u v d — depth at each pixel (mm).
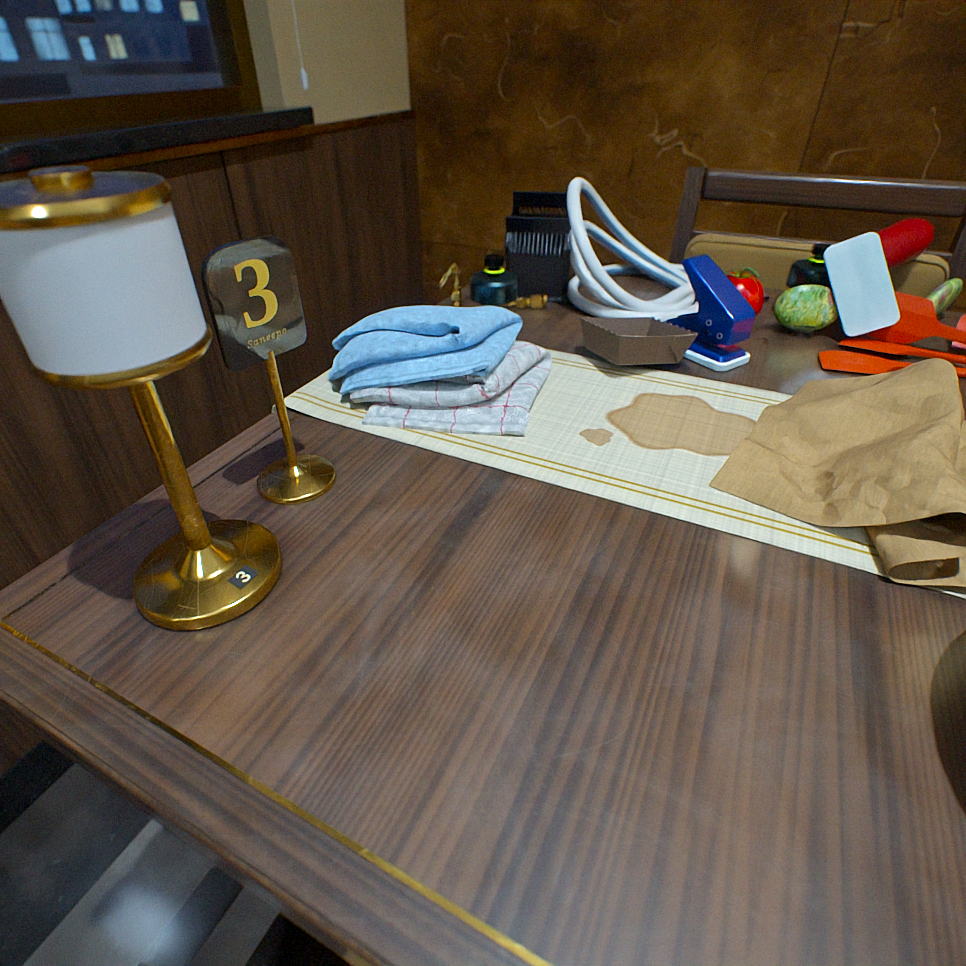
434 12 1306
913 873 245
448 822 264
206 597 358
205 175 979
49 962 821
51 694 321
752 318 610
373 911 237
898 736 293
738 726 299
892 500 388
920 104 1021
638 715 305
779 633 345
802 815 264
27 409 826
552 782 278
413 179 1512
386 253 1491
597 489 459
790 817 263
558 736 296
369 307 1487
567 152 1329
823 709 306
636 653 336
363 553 407
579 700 312
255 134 1043
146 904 875
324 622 358
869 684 317
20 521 858
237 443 526
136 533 429
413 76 1401
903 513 376
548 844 256
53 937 844
